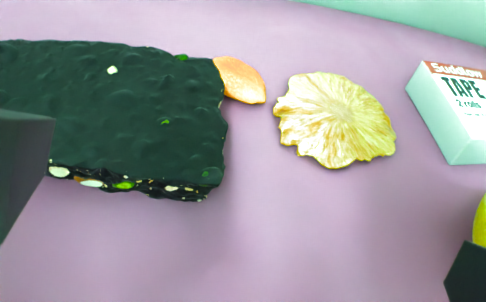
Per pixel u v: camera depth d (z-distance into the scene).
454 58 0.344
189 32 0.270
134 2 0.279
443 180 0.240
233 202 0.195
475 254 0.072
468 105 0.249
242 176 0.206
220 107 0.232
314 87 0.254
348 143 0.231
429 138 0.261
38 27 0.241
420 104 0.273
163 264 0.168
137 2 0.280
